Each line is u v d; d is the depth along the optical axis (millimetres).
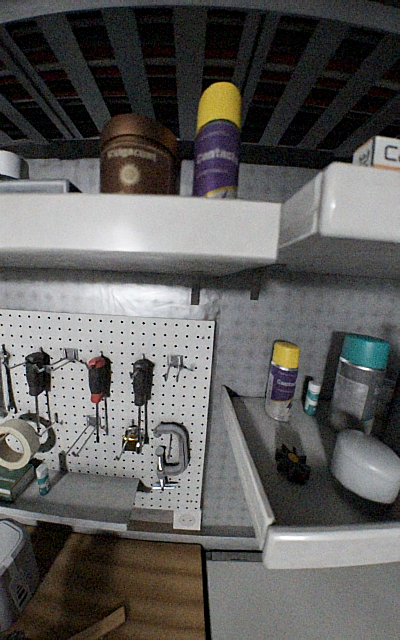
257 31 147
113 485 395
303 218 133
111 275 372
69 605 339
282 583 399
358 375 275
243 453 233
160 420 392
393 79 174
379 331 381
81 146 337
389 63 156
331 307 376
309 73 179
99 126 265
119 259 184
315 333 384
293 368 313
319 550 148
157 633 314
